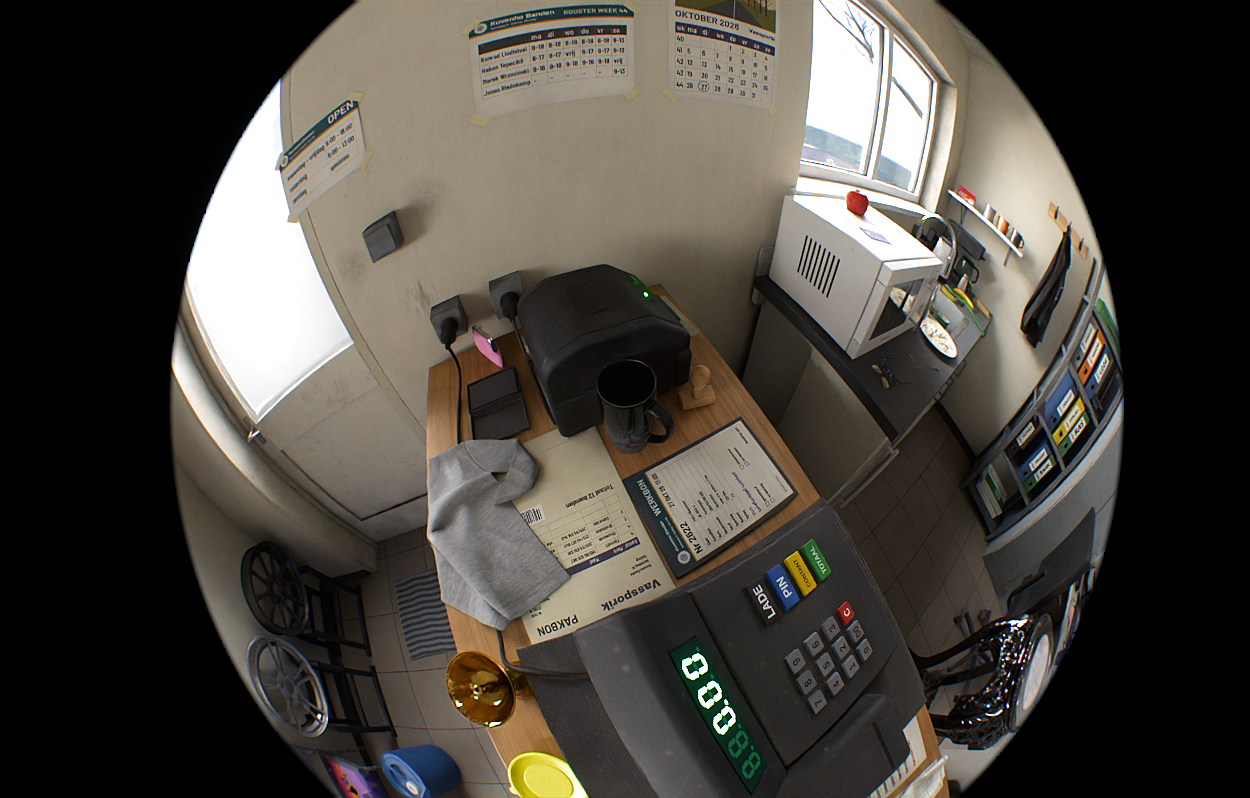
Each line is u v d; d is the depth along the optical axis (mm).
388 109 228
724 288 912
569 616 364
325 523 838
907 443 1581
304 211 232
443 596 358
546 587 384
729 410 555
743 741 135
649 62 375
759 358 1089
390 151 292
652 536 430
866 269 550
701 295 896
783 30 328
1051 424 553
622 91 412
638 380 475
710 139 551
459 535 412
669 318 489
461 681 216
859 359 708
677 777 105
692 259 790
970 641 446
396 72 179
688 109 481
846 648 209
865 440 689
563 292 474
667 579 396
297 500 677
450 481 468
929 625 916
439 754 577
